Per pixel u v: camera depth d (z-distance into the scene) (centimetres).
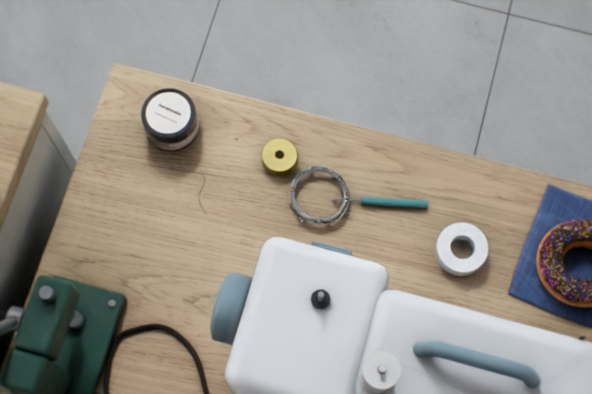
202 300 119.0
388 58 211.1
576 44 212.2
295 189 123.2
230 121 125.9
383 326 88.4
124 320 118.3
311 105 207.8
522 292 119.3
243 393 88.9
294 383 87.3
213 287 119.5
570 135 206.0
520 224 122.0
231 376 87.8
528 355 87.6
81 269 120.1
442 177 123.7
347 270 90.3
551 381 86.9
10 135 114.5
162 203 122.6
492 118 207.1
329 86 209.1
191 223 121.9
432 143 205.4
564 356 87.6
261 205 122.6
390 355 82.1
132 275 119.9
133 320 118.3
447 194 123.1
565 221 122.0
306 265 90.4
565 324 118.3
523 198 123.0
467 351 84.8
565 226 118.7
